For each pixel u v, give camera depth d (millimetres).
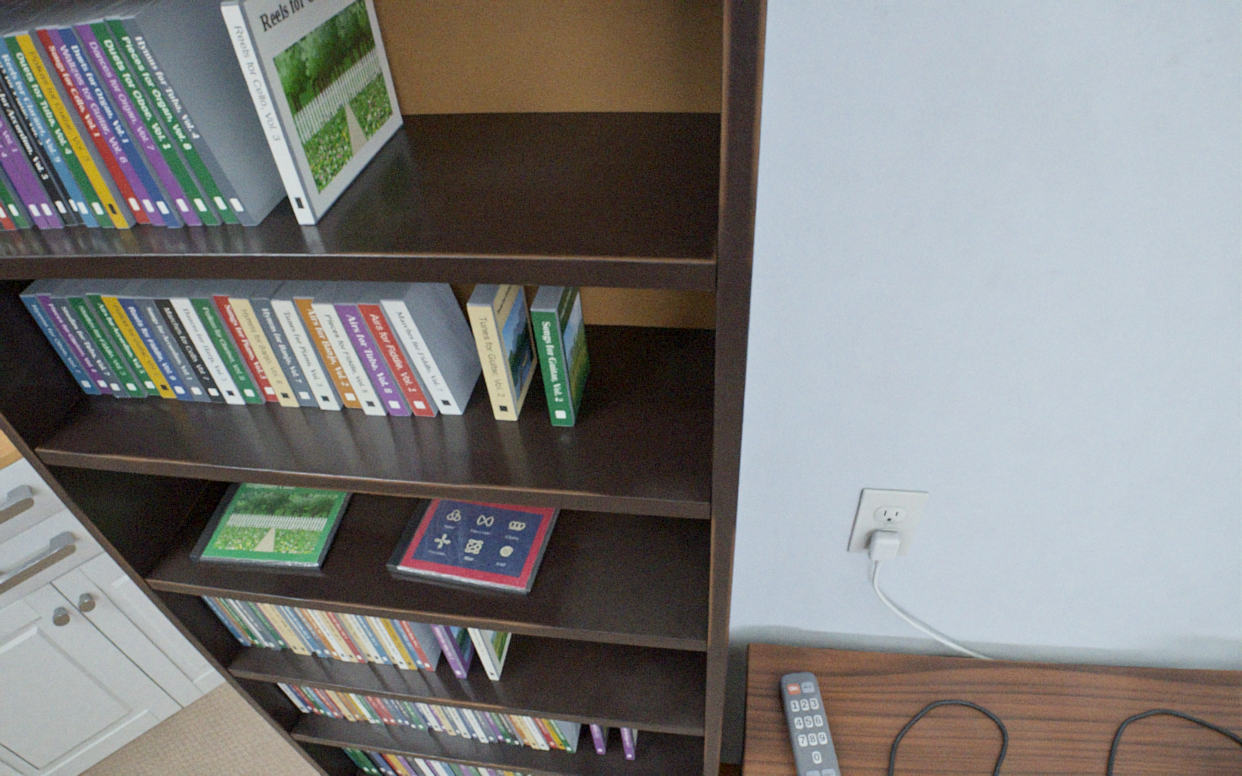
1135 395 661
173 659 1503
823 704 924
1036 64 476
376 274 400
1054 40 464
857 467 773
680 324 641
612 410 572
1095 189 531
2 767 1321
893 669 953
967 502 791
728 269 369
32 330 561
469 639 828
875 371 681
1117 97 483
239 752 1509
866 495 794
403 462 542
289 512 745
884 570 894
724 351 407
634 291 622
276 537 722
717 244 383
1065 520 793
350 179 454
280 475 543
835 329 653
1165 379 643
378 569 703
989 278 597
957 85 494
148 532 706
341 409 586
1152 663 980
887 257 596
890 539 817
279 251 400
